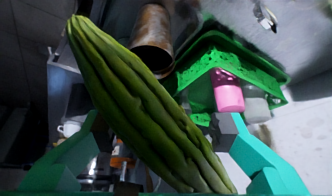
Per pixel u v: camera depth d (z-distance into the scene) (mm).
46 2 1145
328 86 452
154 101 68
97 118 87
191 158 80
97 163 1355
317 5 293
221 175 98
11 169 4267
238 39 363
